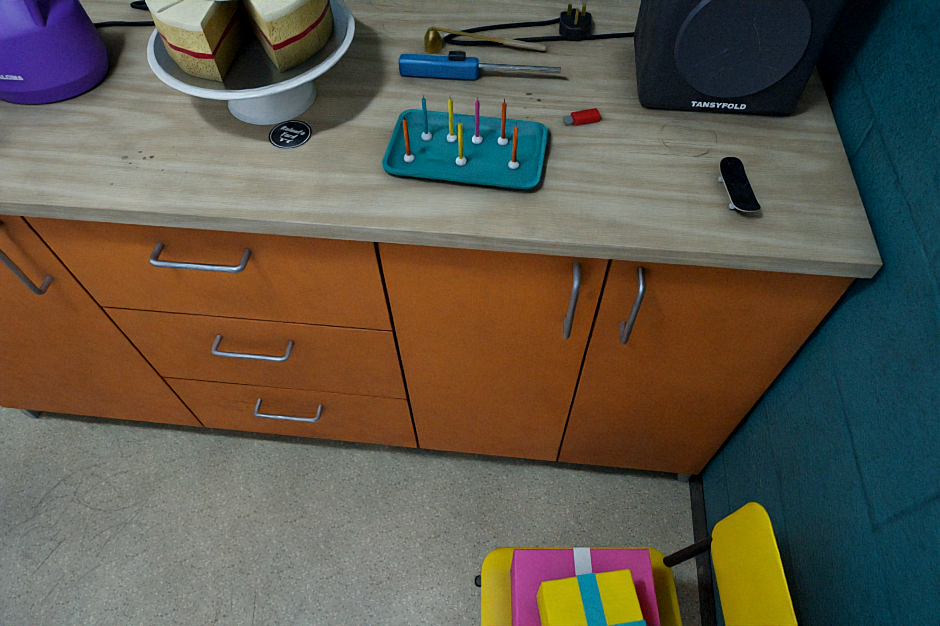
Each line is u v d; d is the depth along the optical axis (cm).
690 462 132.2
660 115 89.3
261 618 131.7
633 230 77.2
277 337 107.3
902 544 67.9
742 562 82.7
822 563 84.3
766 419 106.6
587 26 98.4
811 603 86.4
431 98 92.1
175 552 139.5
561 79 94.3
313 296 95.8
